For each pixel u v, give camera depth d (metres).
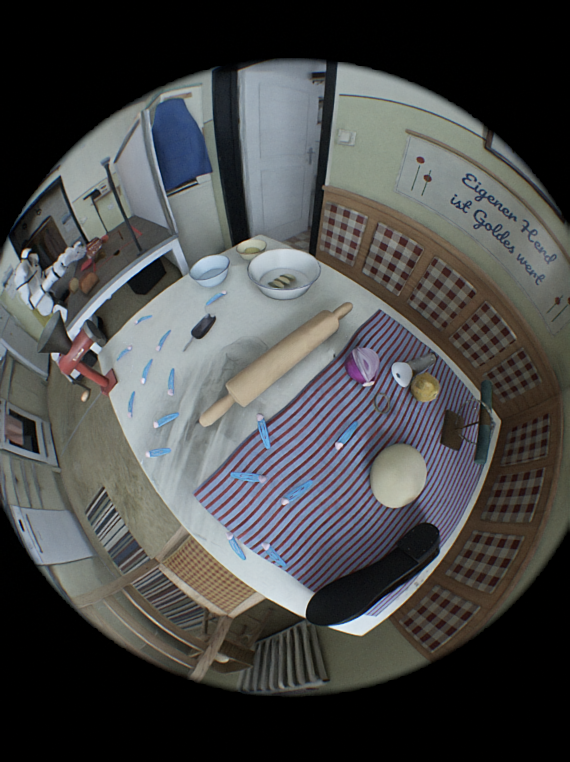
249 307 0.467
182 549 0.430
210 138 0.545
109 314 1.460
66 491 0.698
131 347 0.411
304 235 1.944
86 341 0.247
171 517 0.838
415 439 0.347
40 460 0.517
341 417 0.365
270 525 0.282
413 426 0.358
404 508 0.290
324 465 0.329
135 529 0.752
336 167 0.501
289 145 0.851
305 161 1.099
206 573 0.387
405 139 0.215
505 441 0.523
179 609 0.492
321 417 0.364
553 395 0.270
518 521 0.180
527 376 0.396
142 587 0.515
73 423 0.980
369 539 0.268
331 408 0.372
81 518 0.643
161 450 0.320
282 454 0.336
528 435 0.364
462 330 0.614
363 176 0.475
